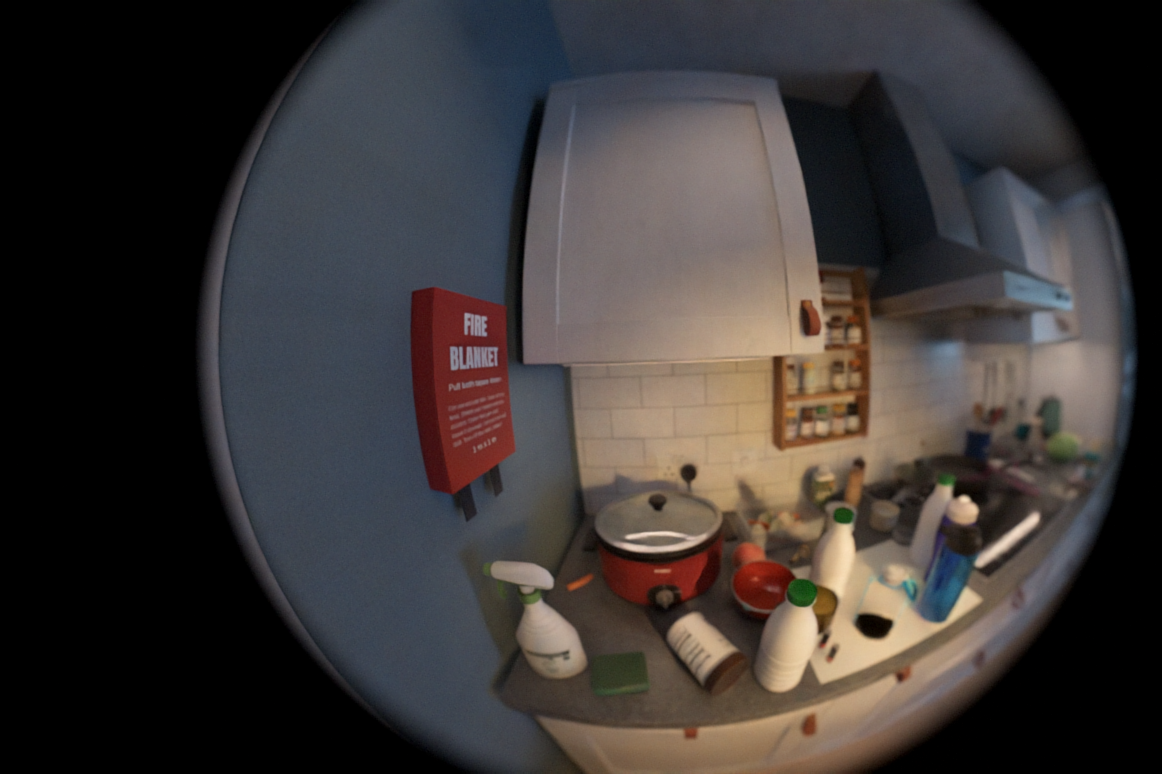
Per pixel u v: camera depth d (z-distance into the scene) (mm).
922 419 797
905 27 335
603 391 787
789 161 464
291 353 103
